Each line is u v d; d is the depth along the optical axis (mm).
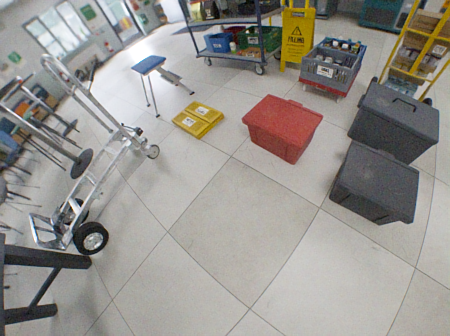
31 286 988
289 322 616
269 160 1052
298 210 866
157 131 1467
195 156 1206
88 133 1930
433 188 682
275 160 1043
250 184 1006
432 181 700
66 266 796
